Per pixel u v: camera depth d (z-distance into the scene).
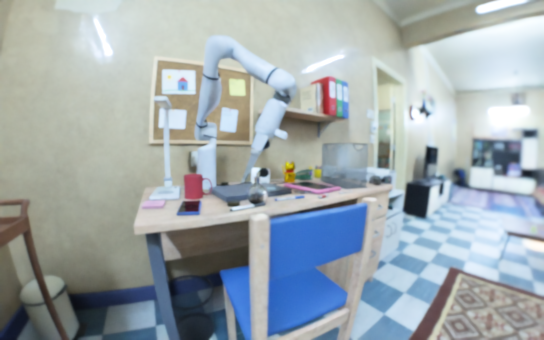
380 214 1.140
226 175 1.248
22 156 0.634
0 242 0.264
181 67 1.024
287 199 0.809
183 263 1.142
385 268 1.406
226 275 0.737
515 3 1.042
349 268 1.023
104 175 0.881
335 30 1.660
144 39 0.901
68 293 0.769
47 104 0.683
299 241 0.428
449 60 3.172
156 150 1.018
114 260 0.922
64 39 0.673
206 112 0.840
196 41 1.055
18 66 0.563
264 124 0.628
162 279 0.539
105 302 0.877
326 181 1.292
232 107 1.212
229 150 1.243
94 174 0.852
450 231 1.933
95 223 0.865
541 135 2.896
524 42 1.721
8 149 0.588
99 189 0.871
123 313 0.867
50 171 0.723
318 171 1.483
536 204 2.104
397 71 2.390
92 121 0.823
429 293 1.011
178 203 0.709
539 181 2.850
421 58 3.013
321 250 0.459
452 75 3.812
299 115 1.347
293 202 0.770
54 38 0.642
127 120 0.920
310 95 1.350
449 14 1.791
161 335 0.780
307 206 0.764
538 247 1.105
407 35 2.410
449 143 4.570
